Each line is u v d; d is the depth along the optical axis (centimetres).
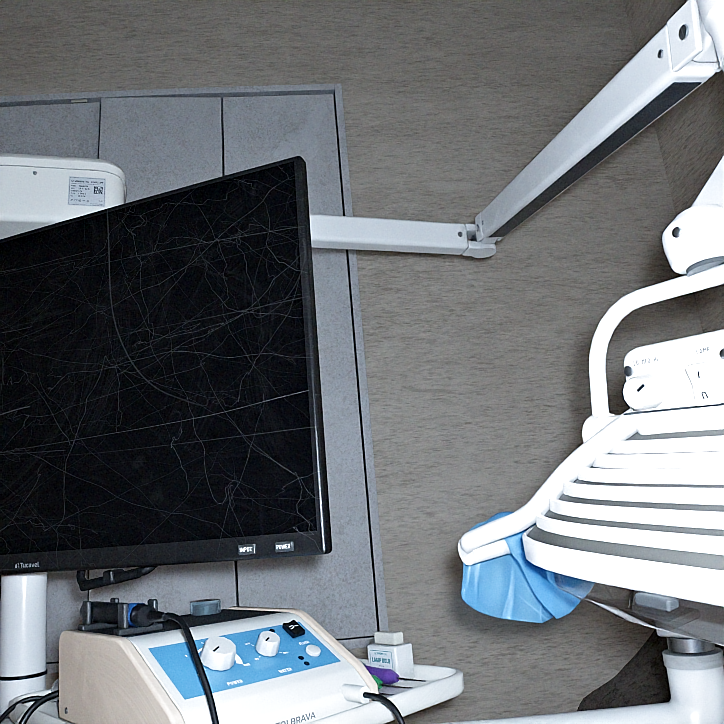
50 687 132.5
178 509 57.2
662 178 174.7
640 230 170.0
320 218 92.7
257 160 161.7
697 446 30.7
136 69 172.0
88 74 170.6
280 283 58.8
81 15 175.4
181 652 50.4
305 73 175.2
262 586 136.1
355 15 181.5
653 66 46.8
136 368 61.8
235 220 61.9
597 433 36.8
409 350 157.0
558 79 180.7
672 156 171.7
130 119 160.8
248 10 179.4
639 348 34.5
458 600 142.9
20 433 64.8
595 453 36.7
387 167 169.4
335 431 145.7
